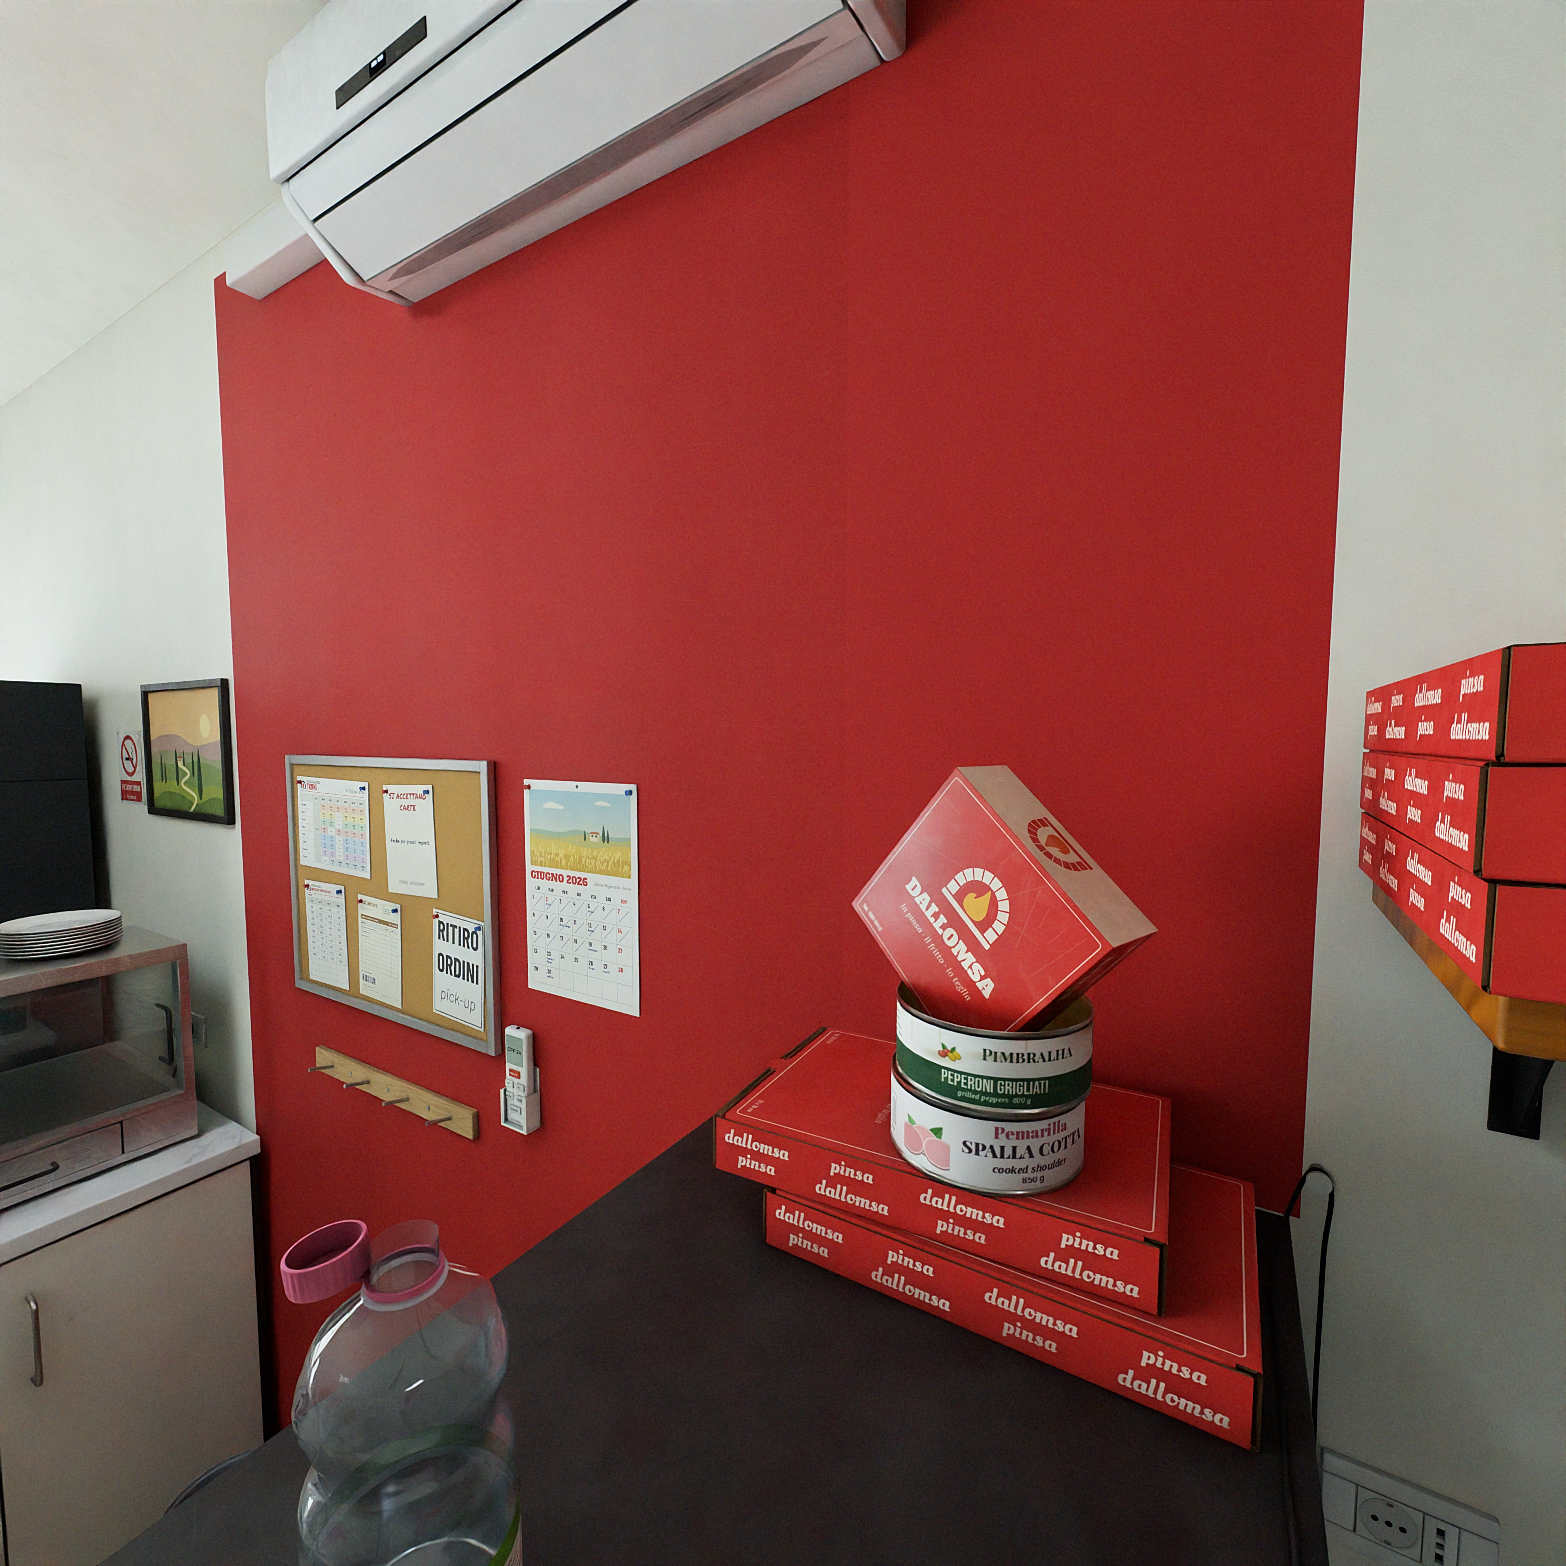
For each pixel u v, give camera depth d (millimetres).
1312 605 635
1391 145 591
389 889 1373
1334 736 632
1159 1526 407
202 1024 1850
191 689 1772
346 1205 1547
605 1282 587
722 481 946
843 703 875
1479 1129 598
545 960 1173
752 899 960
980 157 757
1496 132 559
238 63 1165
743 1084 985
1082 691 736
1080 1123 563
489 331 1159
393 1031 1416
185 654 1794
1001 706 778
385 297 1226
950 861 587
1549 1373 585
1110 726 724
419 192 1018
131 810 2028
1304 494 633
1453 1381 616
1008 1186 536
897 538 827
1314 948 649
